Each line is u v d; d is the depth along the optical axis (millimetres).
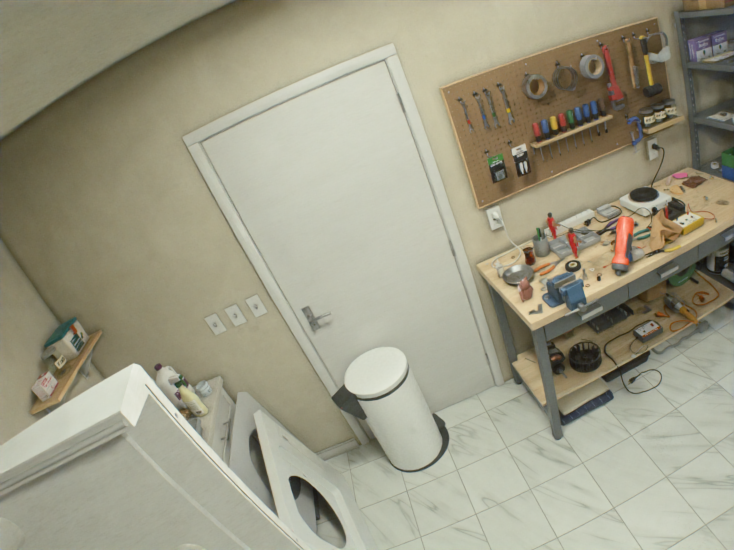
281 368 2342
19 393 1530
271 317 2198
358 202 2028
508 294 1950
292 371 2363
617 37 1855
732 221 1733
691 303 2301
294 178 1924
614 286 1737
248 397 2321
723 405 1885
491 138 1980
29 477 409
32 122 1567
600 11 1811
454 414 2639
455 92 1858
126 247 1899
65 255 1849
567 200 2225
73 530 500
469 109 1902
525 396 2538
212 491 592
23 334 1689
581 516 1785
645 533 1577
